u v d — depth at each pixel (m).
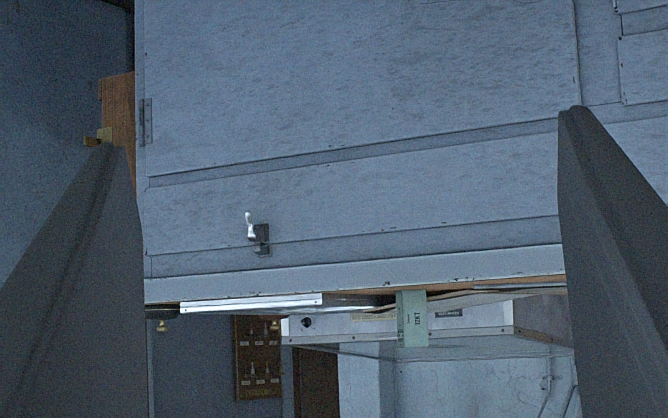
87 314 0.098
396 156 1.840
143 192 2.131
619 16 1.669
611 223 0.096
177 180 2.090
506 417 2.827
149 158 2.112
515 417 2.814
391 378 2.992
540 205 1.702
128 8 3.610
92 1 3.454
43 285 0.094
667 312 0.084
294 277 1.888
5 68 3.126
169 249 2.074
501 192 1.737
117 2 3.541
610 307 0.098
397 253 1.834
